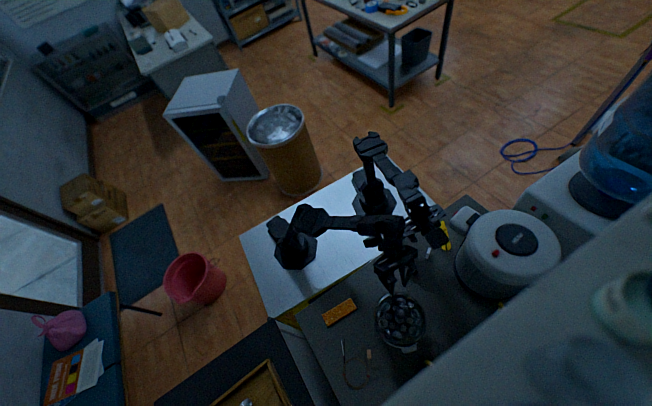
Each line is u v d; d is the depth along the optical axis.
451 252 0.969
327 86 3.090
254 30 3.975
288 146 1.841
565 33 2.693
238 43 3.915
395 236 0.697
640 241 0.412
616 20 2.633
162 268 2.217
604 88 2.234
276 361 0.897
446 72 2.773
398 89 2.793
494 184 1.983
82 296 2.042
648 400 0.322
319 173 2.308
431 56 2.620
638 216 0.431
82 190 2.329
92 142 3.534
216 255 2.177
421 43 2.417
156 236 2.420
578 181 0.890
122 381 1.399
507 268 0.661
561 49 2.586
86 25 3.336
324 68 3.305
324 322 0.935
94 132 3.676
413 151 2.312
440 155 2.228
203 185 2.651
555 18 2.847
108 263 2.377
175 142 3.146
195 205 2.528
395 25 1.989
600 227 0.820
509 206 1.869
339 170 2.376
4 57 2.996
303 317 0.960
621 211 0.814
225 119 1.894
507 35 2.877
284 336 0.970
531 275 0.644
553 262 0.647
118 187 2.923
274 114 1.958
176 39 2.313
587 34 2.617
